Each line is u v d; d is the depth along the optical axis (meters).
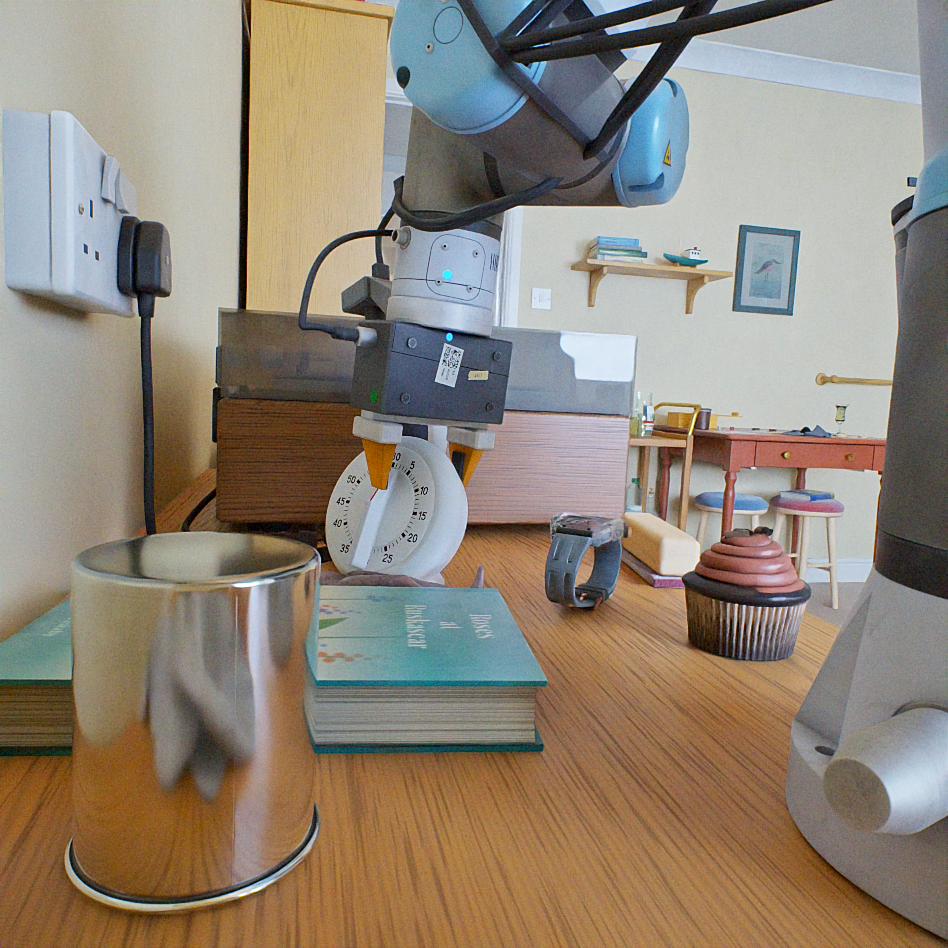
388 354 0.430
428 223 0.409
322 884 0.198
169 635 0.178
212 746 0.183
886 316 3.605
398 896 0.195
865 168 3.491
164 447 0.786
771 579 0.381
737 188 3.364
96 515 0.531
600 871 0.209
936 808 0.170
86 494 0.506
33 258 0.362
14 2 0.364
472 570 0.550
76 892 0.191
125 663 0.179
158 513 0.715
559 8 0.261
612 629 0.427
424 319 0.438
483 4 0.278
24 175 0.357
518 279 3.177
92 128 0.499
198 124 0.970
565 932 0.185
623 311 3.314
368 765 0.261
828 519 3.187
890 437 0.230
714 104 3.296
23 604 0.395
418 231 0.437
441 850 0.215
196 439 1.021
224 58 1.239
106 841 0.185
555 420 0.671
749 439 2.807
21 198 0.358
